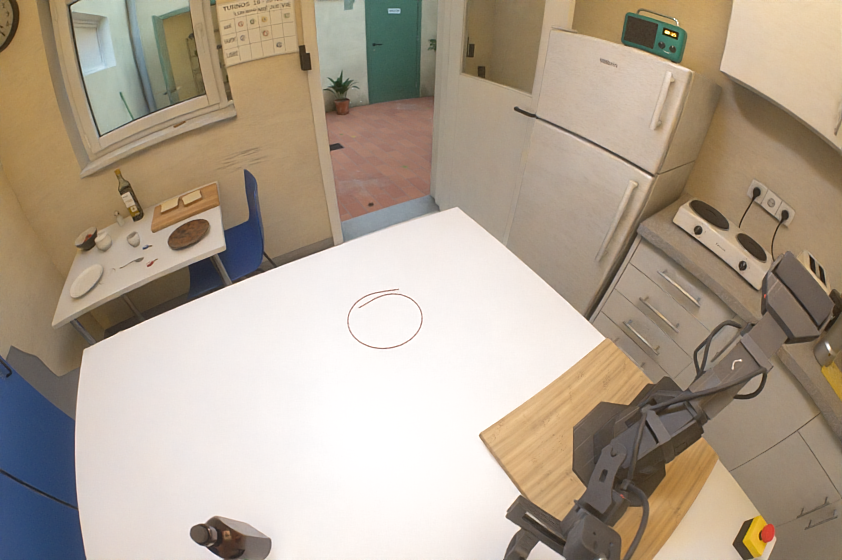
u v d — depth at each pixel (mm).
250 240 1564
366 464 502
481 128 1776
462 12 1468
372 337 694
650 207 1004
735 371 229
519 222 1496
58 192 953
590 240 1167
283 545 391
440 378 626
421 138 3797
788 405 561
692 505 395
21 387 386
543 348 677
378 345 679
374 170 3118
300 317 727
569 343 685
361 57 4400
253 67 1255
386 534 419
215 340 668
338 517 434
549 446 505
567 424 533
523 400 590
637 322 1127
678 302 936
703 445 464
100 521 326
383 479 484
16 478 241
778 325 204
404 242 929
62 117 783
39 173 819
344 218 2499
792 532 427
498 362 653
